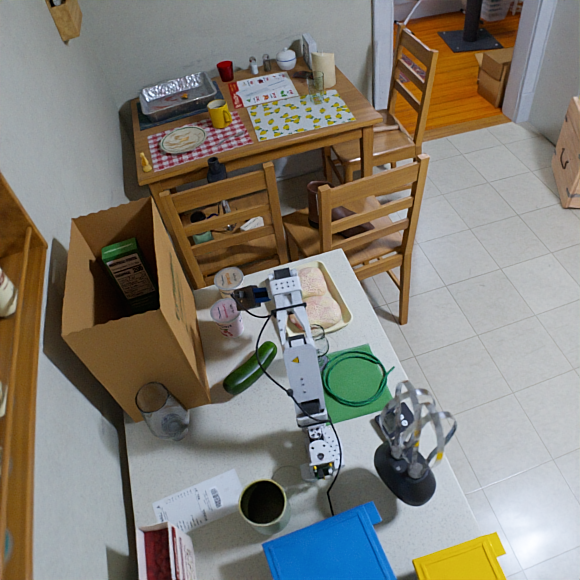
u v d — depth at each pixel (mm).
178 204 1510
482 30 3960
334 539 722
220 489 874
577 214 2418
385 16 2271
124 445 1019
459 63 3614
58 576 580
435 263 2326
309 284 1113
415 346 2049
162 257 871
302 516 826
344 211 1829
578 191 2335
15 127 892
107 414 976
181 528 835
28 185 891
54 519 623
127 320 743
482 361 1957
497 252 2321
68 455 734
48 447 677
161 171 1811
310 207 1850
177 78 2178
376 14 2241
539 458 1668
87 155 1436
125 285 991
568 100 2576
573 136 2317
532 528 1520
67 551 626
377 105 2649
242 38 2204
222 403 990
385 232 1662
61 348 842
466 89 3342
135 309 1053
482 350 1990
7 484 419
